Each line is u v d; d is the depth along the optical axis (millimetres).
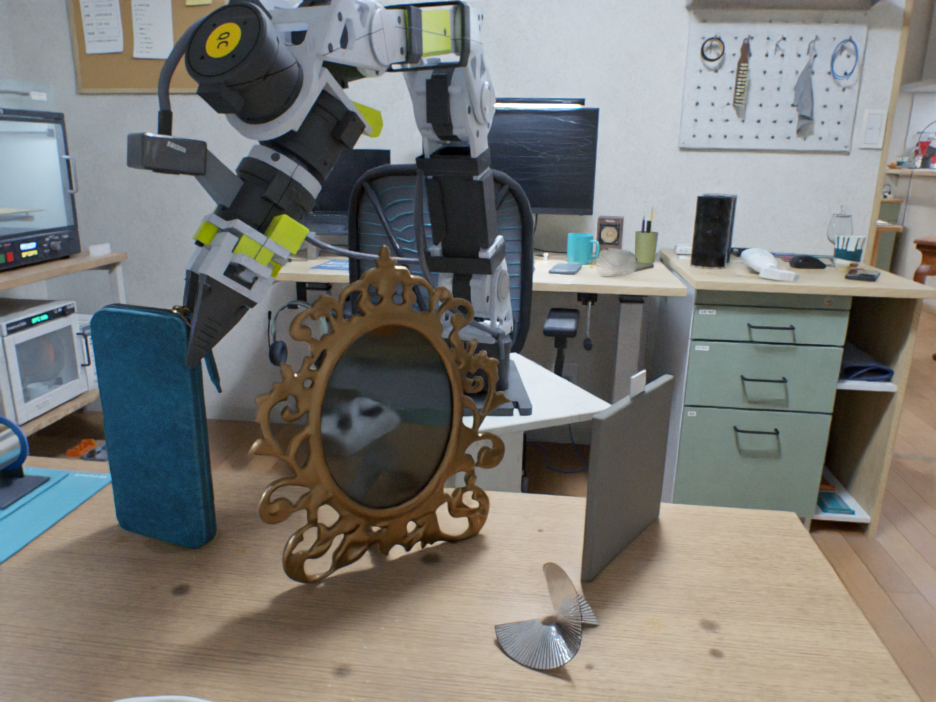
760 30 2157
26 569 512
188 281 535
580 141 2099
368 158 2267
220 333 471
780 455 1926
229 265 451
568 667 425
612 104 2289
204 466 527
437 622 464
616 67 2256
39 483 631
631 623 466
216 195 493
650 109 2278
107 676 409
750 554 550
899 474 2392
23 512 586
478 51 718
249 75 429
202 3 2343
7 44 2454
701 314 1847
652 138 2302
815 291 1761
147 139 443
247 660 425
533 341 2541
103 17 2402
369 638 447
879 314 1986
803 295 1801
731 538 573
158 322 496
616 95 2279
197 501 530
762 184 2299
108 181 2574
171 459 524
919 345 4100
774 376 1868
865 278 1819
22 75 2504
